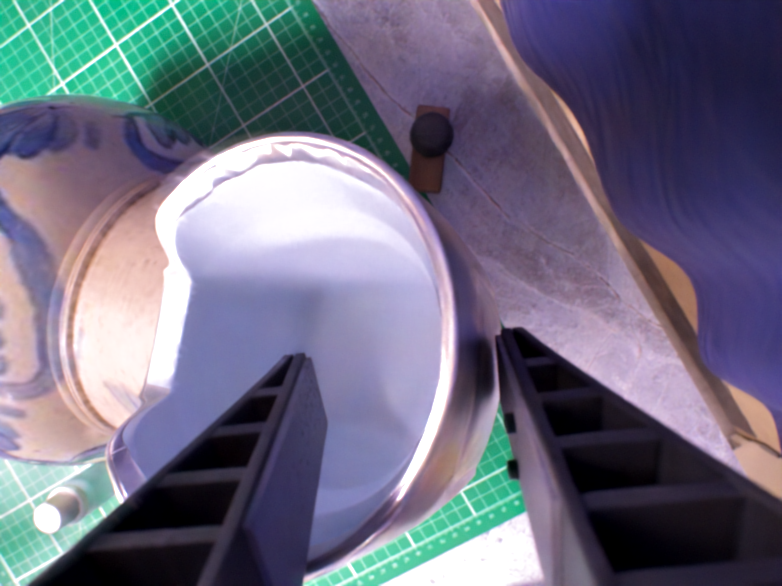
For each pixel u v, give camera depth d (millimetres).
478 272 115
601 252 356
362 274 144
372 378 149
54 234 198
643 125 264
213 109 374
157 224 122
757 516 52
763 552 52
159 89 377
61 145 208
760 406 997
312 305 159
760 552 52
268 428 76
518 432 77
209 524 70
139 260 191
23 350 197
